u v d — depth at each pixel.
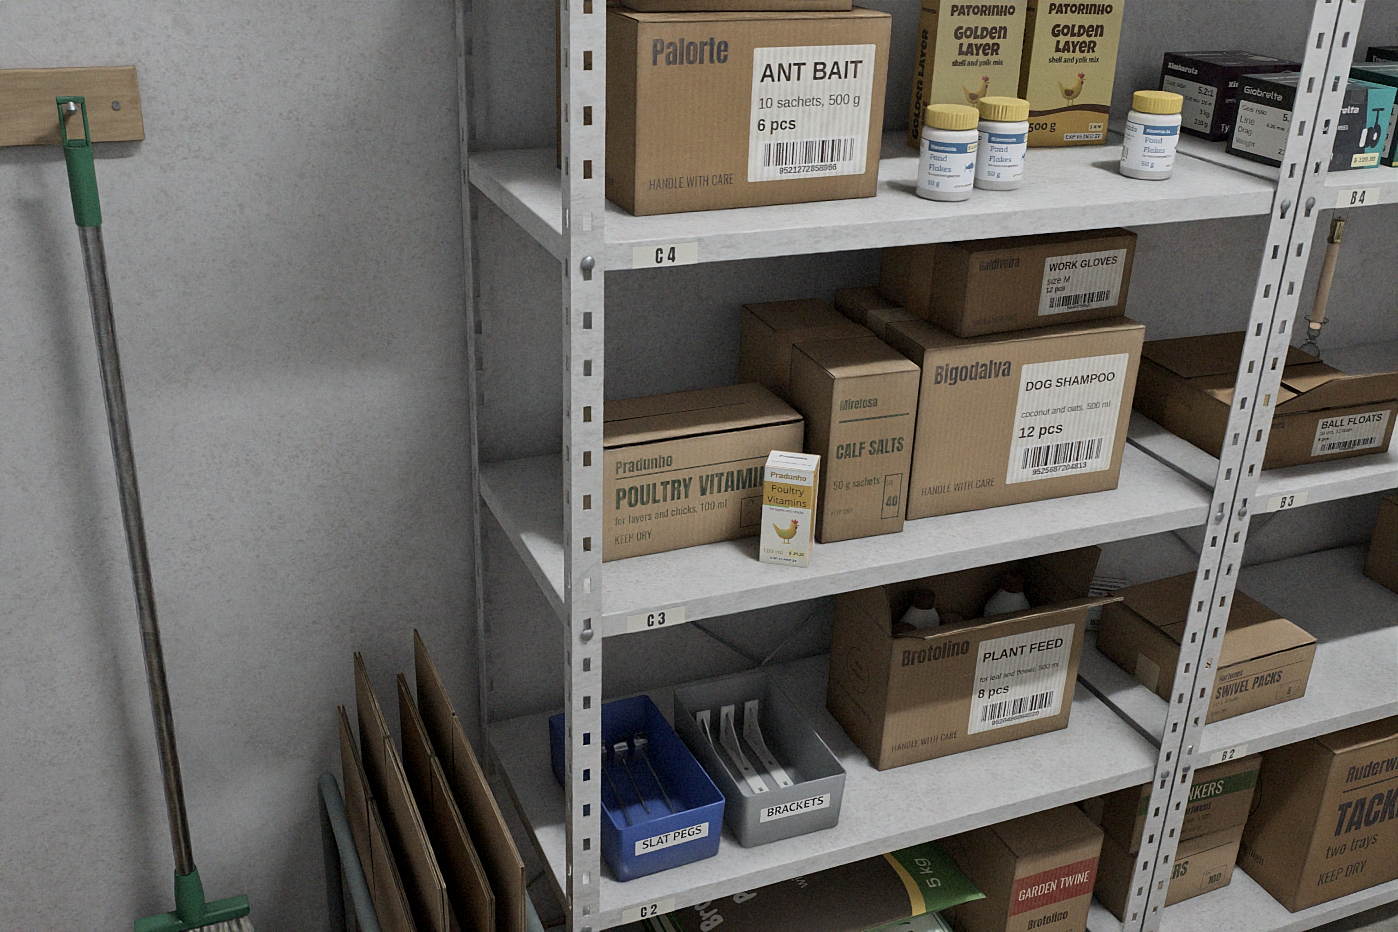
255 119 1.615
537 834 1.834
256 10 1.569
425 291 1.777
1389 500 2.499
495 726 2.050
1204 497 1.866
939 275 1.727
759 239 1.425
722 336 1.975
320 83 1.627
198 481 1.759
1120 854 2.293
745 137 1.467
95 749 1.848
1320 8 1.586
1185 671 1.983
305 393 1.768
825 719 2.095
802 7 1.468
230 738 1.921
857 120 1.516
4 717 1.781
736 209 1.495
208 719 1.896
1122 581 2.356
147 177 1.594
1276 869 2.371
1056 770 2.001
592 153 1.314
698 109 1.431
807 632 2.256
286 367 1.745
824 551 1.688
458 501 1.914
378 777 1.804
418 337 1.798
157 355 1.677
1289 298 1.749
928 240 1.507
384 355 1.789
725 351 1.987
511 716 2.092
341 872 2.083
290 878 2.051
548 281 1.838
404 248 1.744
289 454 1.792
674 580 1.610
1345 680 2.245
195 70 1.569
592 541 1.485
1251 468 1.940
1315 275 2.388
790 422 1.708
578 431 1.426
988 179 1.611
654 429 1.623
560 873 1.768
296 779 1.988
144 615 1.722
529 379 1.883
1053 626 1.996
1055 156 1.805
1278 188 1.669
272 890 2.047
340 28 1.612
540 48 1.712
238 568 1.826
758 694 2.055
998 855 2.117
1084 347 1.760
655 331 1.930
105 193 1.583
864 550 1.694
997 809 1.923
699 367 1.980
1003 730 2.043
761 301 1.977
